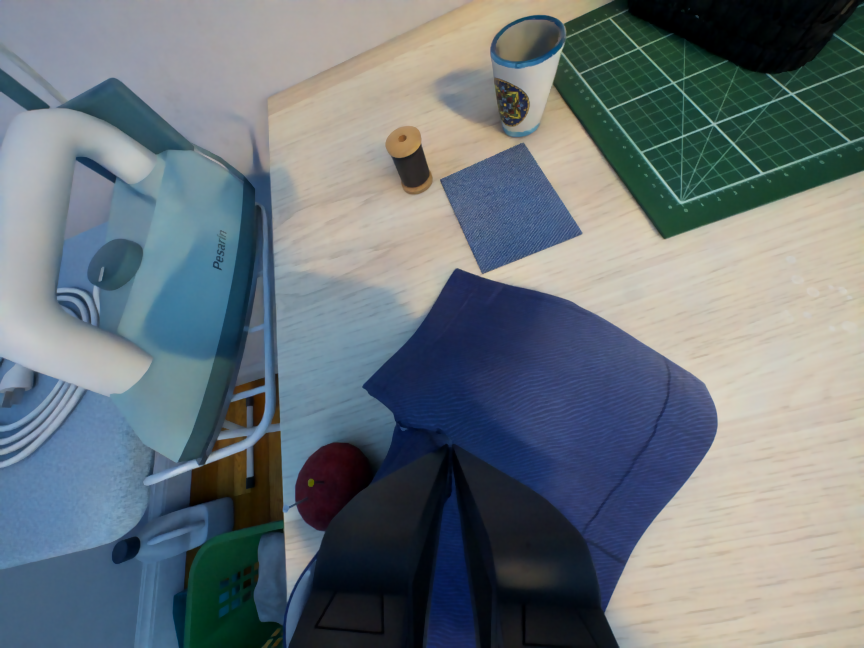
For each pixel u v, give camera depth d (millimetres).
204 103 350
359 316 225
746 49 203
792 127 188
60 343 165
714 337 164
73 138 205
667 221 188
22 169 175
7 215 164
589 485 137
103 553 921
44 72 295
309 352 225
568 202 213
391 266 233
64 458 252
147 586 991
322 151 298
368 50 336
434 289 217
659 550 142
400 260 232
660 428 135
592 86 238
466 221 227
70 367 171
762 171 184
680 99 215
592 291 189
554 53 184
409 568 56
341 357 217
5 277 154
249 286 279
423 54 309
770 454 143
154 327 210
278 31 308
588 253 197
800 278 164
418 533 65
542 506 71
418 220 241
